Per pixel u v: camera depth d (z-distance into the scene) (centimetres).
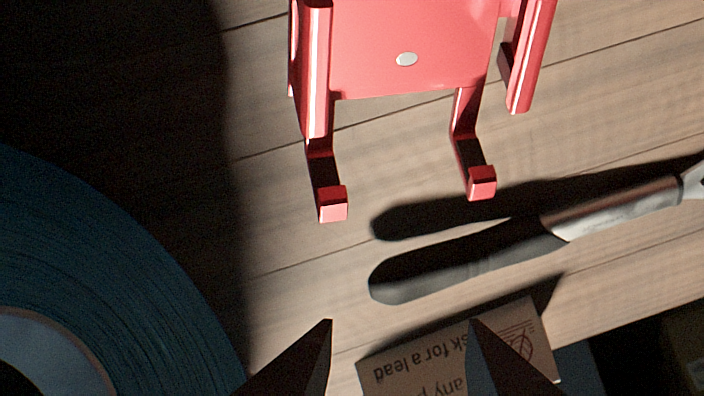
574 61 53.8
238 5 43.5
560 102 55.9
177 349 47.2
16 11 40.1
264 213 54.5
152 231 52.5
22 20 40.5
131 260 47.8
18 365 42.5
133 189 49.7
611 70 55.4
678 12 53.6
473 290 67.7
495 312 70.4
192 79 45.8
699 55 57.0
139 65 44.2
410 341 69.9
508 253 60.2
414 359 69.6
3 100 43.1
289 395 16.2
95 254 46.0
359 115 51.2
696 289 78.9
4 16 40.1
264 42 45.6
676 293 78.2
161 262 49.4
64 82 43.5
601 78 55.6
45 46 41.8
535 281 69.6
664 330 243.0
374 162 54.4
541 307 72.6
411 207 58.5
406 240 60.8
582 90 55.8
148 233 49.6
